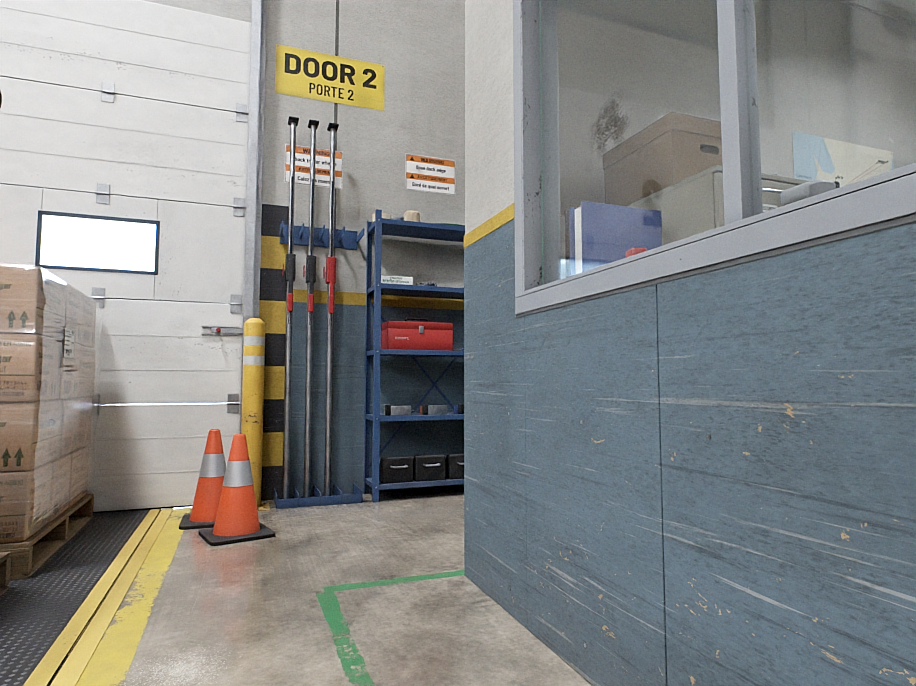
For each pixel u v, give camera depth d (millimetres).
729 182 1034
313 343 3634
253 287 3437
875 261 760
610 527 1285
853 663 773
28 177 3091
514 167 1783
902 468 722
